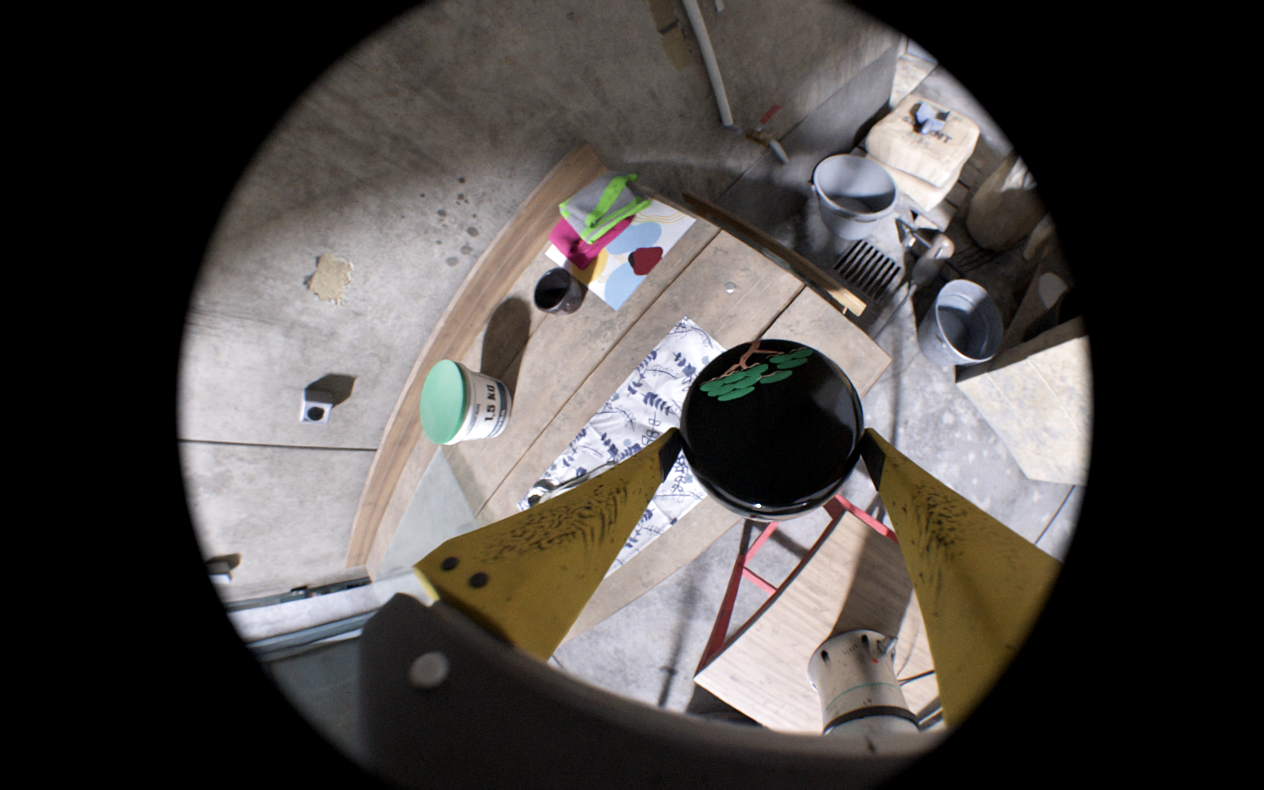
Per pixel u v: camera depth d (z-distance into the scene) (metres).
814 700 0.354
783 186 0.927
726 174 0.738
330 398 0.435
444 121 0.287
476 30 0.201
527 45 0.256
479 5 0.172
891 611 0.336
